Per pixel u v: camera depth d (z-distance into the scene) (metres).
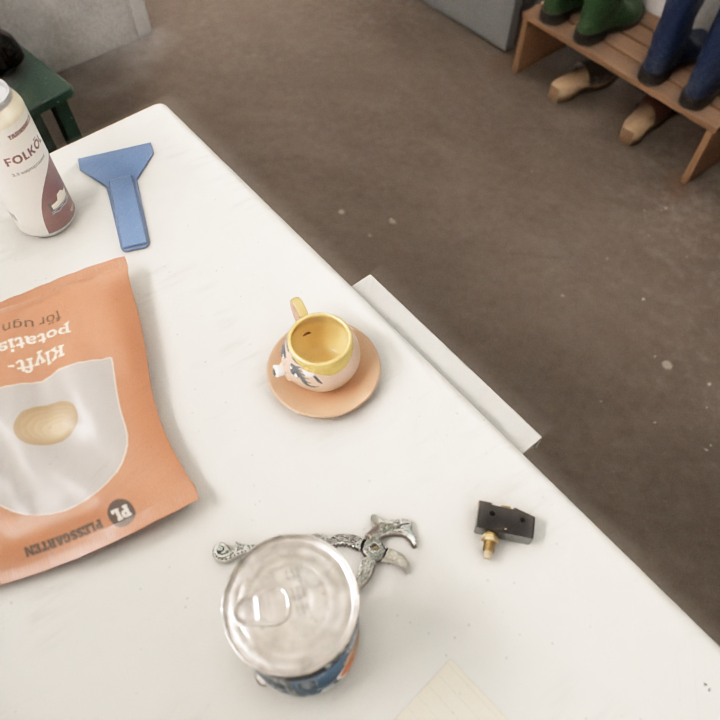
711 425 1.580
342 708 0.506
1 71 1.513
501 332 1.724
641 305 1.768
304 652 0.417
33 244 0.756
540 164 2.056
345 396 0.641
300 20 2.472
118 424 0.589
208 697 0.511
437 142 2.112
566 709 0.505
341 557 0.448
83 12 2.237
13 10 2.098
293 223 1.931
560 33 2.065
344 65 2.326
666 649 0.527
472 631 0.535
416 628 0.536
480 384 0.681
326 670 0.434
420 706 0.506
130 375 0.625
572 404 1.612
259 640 0.421
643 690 0.511
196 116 2.186
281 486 0.601
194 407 0.644
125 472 0.573
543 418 1.592
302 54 2.361
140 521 0.562
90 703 0.509
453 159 2.070
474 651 0.527
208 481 0.604
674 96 1.900
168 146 0.842
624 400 1.617
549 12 2.055
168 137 0.851
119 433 0.585
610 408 1.605
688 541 1.433
